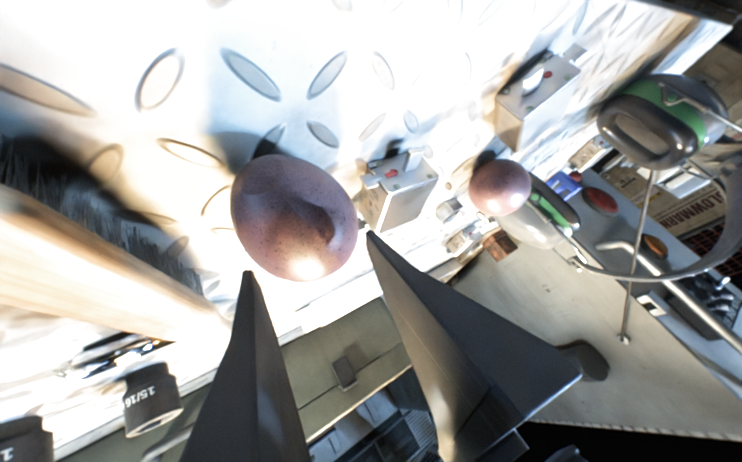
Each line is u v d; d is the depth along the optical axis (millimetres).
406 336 104
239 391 60
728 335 480
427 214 302
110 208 103
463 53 135
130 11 66
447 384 83
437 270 619
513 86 176
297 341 448
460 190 296
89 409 243
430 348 85
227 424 55
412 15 105
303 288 283
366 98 126
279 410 73
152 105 84
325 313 329
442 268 624
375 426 2311
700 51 354
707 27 294
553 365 62
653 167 311
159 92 82
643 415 617
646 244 654
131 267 93
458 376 74
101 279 86
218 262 168
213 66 84
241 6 76
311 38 93
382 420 2348
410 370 1821
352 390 429
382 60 114
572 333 698
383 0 95
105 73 73
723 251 259
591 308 634
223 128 102
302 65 98
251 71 91
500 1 122
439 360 82
